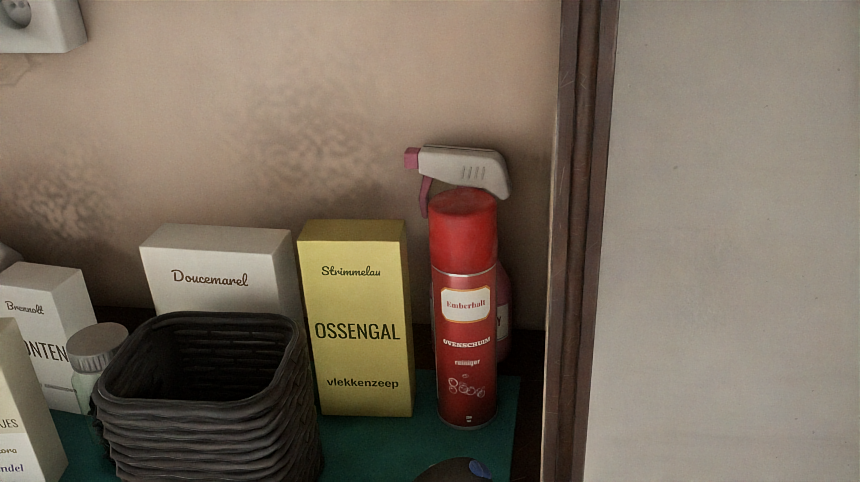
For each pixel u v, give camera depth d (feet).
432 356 2.580
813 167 2.284
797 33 2.109
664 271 2.531
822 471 2.834
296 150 2.492
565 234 1.205
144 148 2.578
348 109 2.394
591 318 1.273
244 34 2.327
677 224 2.442
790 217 2.371
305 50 2.322
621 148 2.348
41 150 2.646
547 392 1.365
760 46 2.140
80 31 2.363
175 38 2.368
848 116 2.196
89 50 2.434
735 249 2.453
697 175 2.352
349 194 2.541
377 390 2.256
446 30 2.226
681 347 2.666
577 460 1.431
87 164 2.645
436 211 1.936
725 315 2.576
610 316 2.649
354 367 2.221
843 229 2.364
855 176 2.277
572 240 1.193
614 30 1.042
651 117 2.286
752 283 2.502
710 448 2.863
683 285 2.546
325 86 2.368
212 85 2.426
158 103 2.487
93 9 2.364
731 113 2.244
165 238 2.143
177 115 2.498
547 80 2.251
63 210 2.756
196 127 2.508
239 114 2.461
